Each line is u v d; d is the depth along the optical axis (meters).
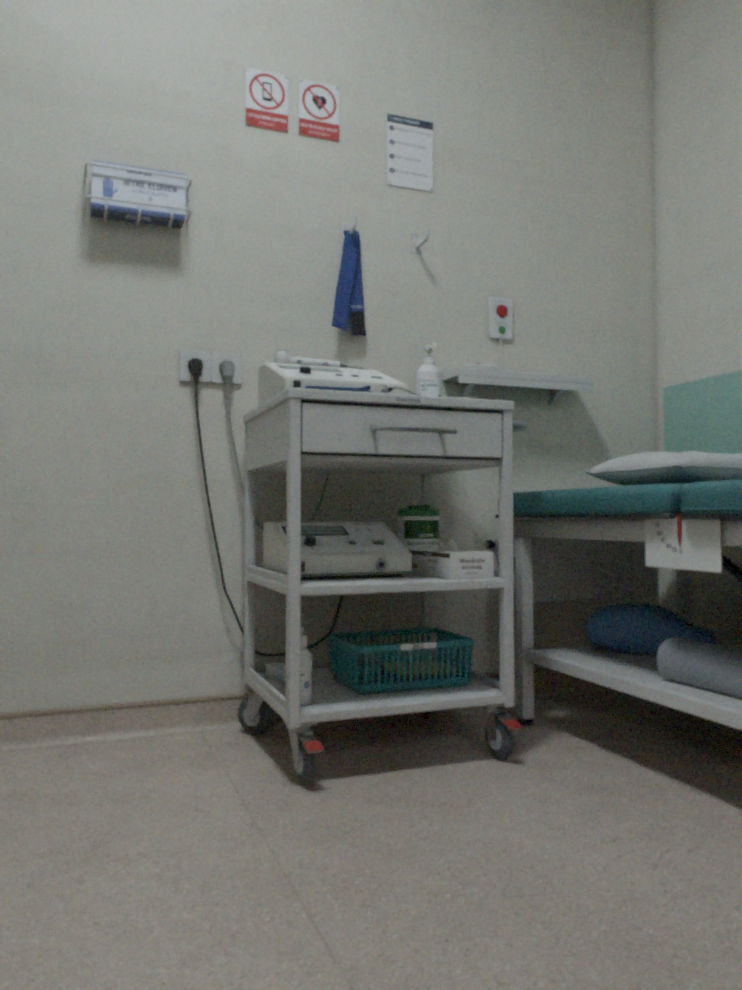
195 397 1.995
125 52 1.989
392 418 1.670
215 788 1.570
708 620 2.354
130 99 1.990
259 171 2.107
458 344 2.310
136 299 1.982
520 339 2.387
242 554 2.060
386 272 2.233
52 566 1.892
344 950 0.983
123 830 1.360
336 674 1.889
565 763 1.728
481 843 1.305
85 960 0.961
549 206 2.439
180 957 0.968
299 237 2.142
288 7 2.150
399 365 2.239
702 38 2.400
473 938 1.011
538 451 2.399
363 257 2.209
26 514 1.875
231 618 2.045
